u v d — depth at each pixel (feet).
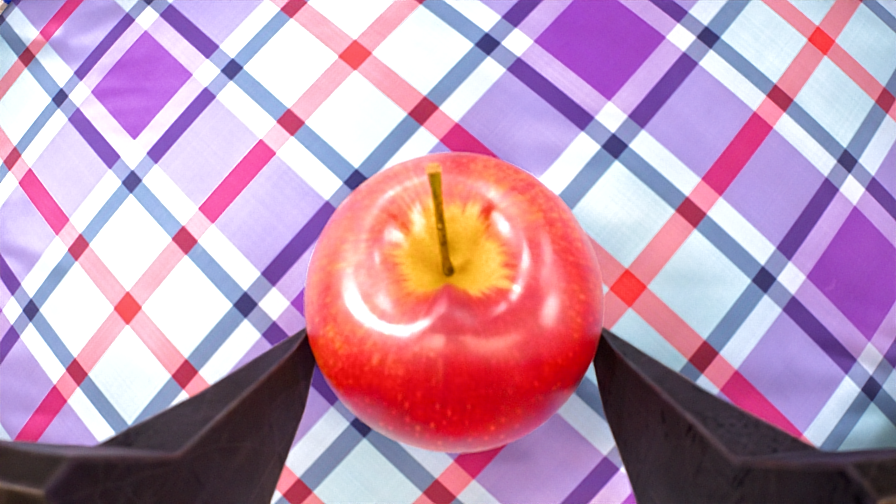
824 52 0.521
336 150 0.558
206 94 0.581
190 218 0.564
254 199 0.560
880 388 0.472
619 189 0.525
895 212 0.492
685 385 0.293
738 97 0.524
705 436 0.241
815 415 0.478
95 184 0.582
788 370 0.486
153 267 0.562
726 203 0.513
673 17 0.541
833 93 0.514
